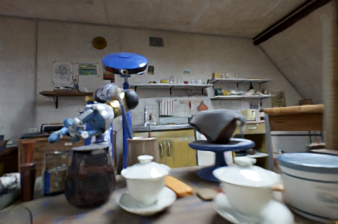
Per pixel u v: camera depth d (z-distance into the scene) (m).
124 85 0.963
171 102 2.596
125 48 2.574
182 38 2.829
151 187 0.299
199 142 0.536
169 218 0.293
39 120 2.196
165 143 1.986
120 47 2.545
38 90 2.229
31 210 0.349
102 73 2.452
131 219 0.296
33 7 2.100
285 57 3.003
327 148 0.484
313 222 0.262
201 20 2.547
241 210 0.251
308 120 1.397
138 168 0.316
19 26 2.253
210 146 0.447
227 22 2.633
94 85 2.407
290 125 1.460
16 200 0.394
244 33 2.994
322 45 2.469
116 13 2.291
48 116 2.226
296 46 2.738
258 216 0.254
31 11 2.169
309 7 2.199
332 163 0.271
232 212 0.280
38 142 1.672
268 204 0.242
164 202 0.323
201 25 2.678
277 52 3.044
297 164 0.278
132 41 2.612
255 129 2.313
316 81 2.908
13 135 2.110
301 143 3.213
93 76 2.417
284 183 0.309
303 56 2.770
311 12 2.289
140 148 0.465
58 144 1.712
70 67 2.353
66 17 2.320
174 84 2.468
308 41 2.563
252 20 2.614
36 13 2.211
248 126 2.291
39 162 1.659
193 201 0.352
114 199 0.381
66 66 2.342
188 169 0.595
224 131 0.480
